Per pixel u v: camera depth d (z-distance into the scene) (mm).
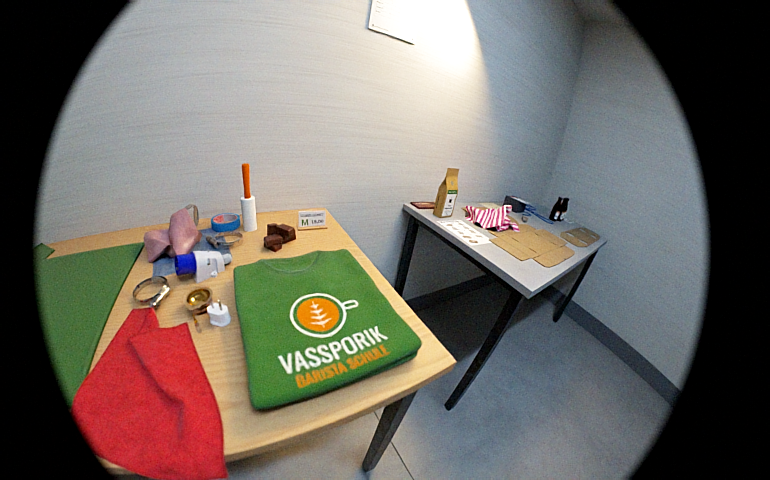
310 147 805
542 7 904
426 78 870
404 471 785
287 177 817
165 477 163
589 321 1608
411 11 689
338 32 643
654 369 1040
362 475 758
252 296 410
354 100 793
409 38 746
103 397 196
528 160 1504
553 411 1016
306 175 849
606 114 1258
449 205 1016
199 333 355
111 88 387
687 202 819
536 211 1528
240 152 697
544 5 901
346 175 927
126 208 567
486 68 971
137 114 472
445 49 835
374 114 854
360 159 921
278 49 594
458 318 1656
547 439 878
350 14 624
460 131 1089
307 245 670
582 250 1002
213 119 606
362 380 343
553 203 1838
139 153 526
